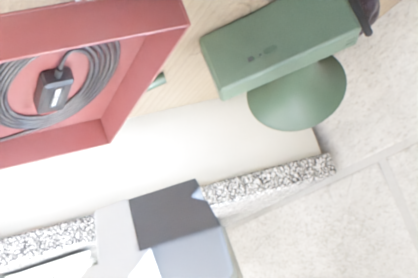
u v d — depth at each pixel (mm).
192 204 59
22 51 389
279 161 761
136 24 409
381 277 750
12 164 631
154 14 414
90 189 705
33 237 662
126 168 720
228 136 756
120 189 712
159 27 412
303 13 487
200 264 56
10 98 531
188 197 61
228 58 512
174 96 674
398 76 641
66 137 649
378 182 711
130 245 57
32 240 661
